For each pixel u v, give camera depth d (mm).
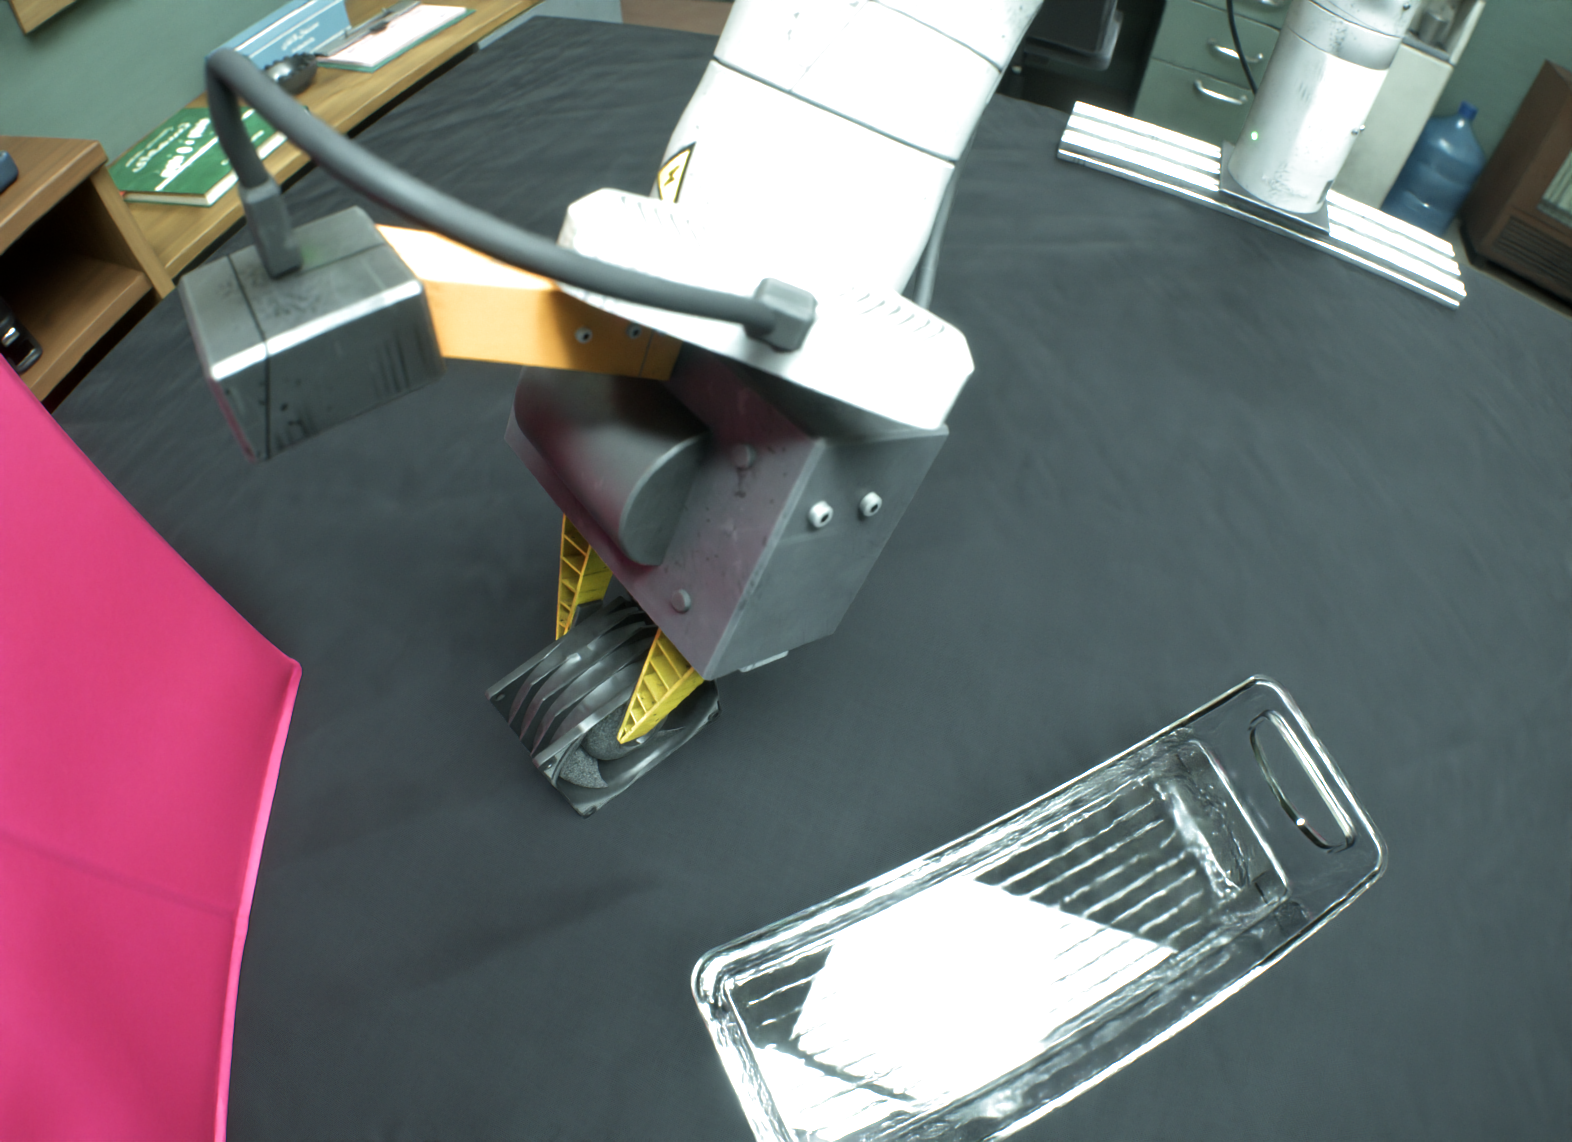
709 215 173
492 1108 274
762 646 234
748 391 194
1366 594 415
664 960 312
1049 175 630
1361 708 377
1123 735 370
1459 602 414
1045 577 417
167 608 275
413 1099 273
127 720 246
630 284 116
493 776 352
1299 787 354
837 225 180
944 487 447
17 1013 161
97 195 553
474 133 657
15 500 193
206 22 914
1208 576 420
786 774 358
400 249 146
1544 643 398
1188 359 513
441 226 99
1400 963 304
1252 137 568
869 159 173
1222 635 400
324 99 909
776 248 169
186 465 447
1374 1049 283
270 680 344
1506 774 353
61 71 730
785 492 192
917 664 389
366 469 446
